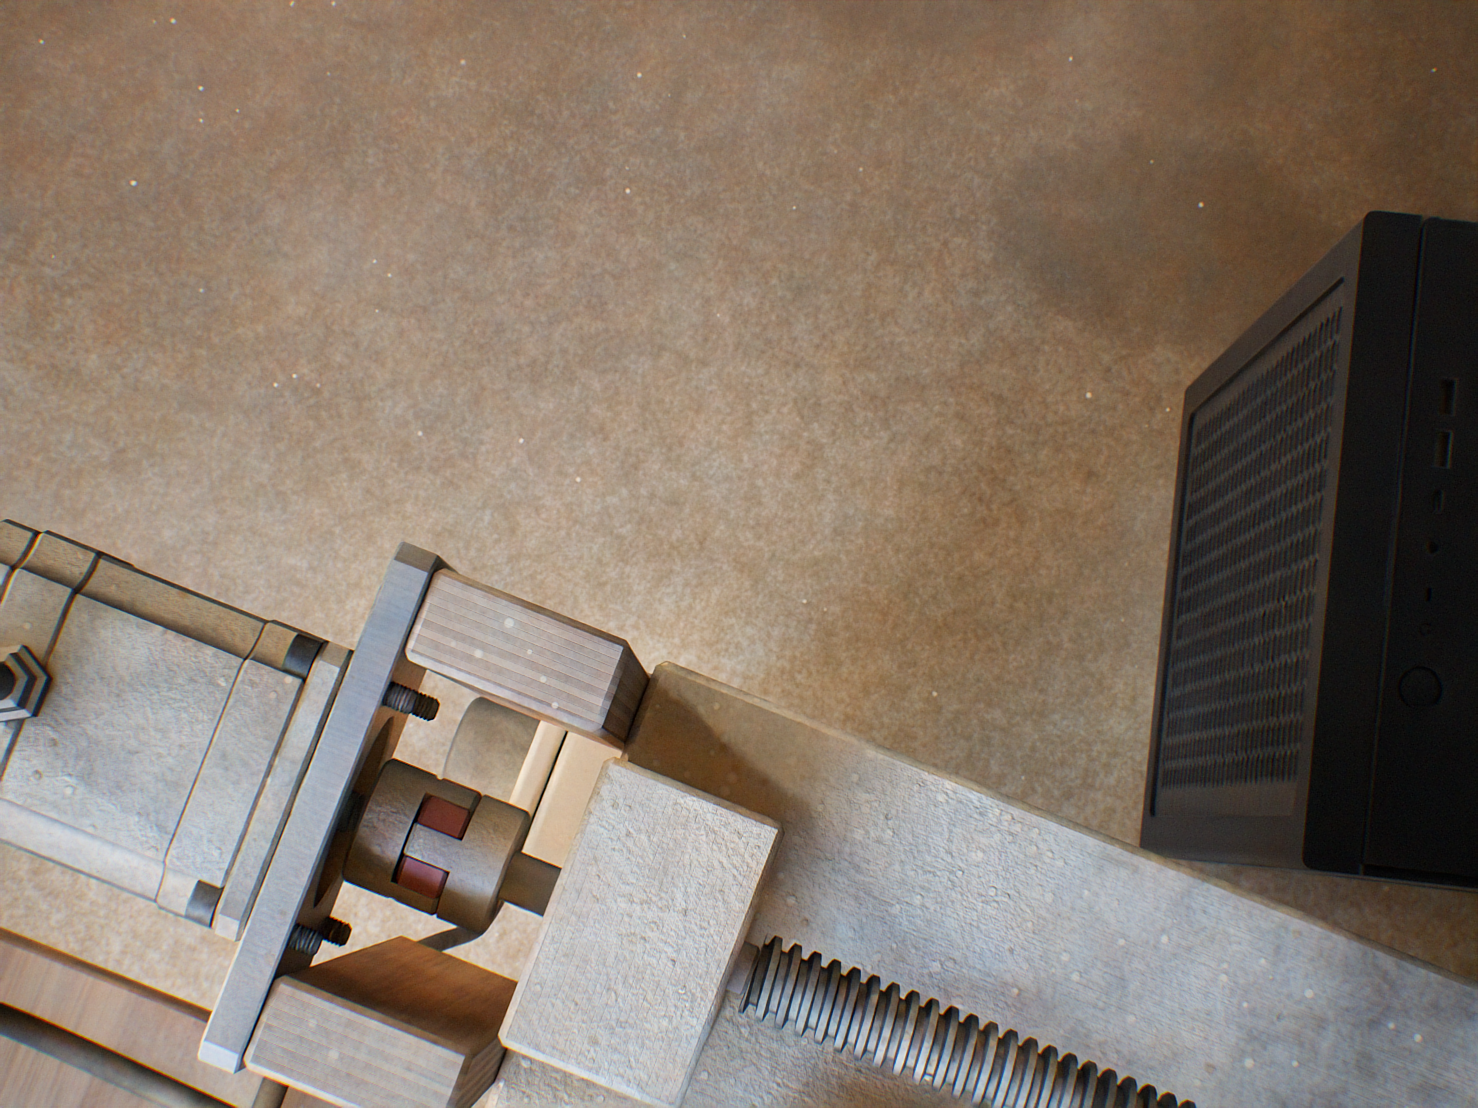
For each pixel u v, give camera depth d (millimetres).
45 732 626
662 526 1671
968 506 1672
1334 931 741
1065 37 1691
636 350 1678
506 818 645
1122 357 1678
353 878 646
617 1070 623
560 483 1673
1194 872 743
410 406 1676
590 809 627
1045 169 1686
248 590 1668
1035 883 741
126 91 1688
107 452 1674
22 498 1672
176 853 624
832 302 1680
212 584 1668
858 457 1674
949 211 1684
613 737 696
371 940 1654
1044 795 1660
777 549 1670
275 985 622
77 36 1691
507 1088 737
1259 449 1395
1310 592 1226
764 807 742
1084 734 1663
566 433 1675
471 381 1677
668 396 1676
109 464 1673
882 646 1666
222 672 627
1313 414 1261
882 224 1683
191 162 1686
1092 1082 642
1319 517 1225
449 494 1672
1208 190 1685
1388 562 1174
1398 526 1173
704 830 626
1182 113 1688
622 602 1668
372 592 1668
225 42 1691
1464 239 1181
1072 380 1677
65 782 625
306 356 1678
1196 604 1542
